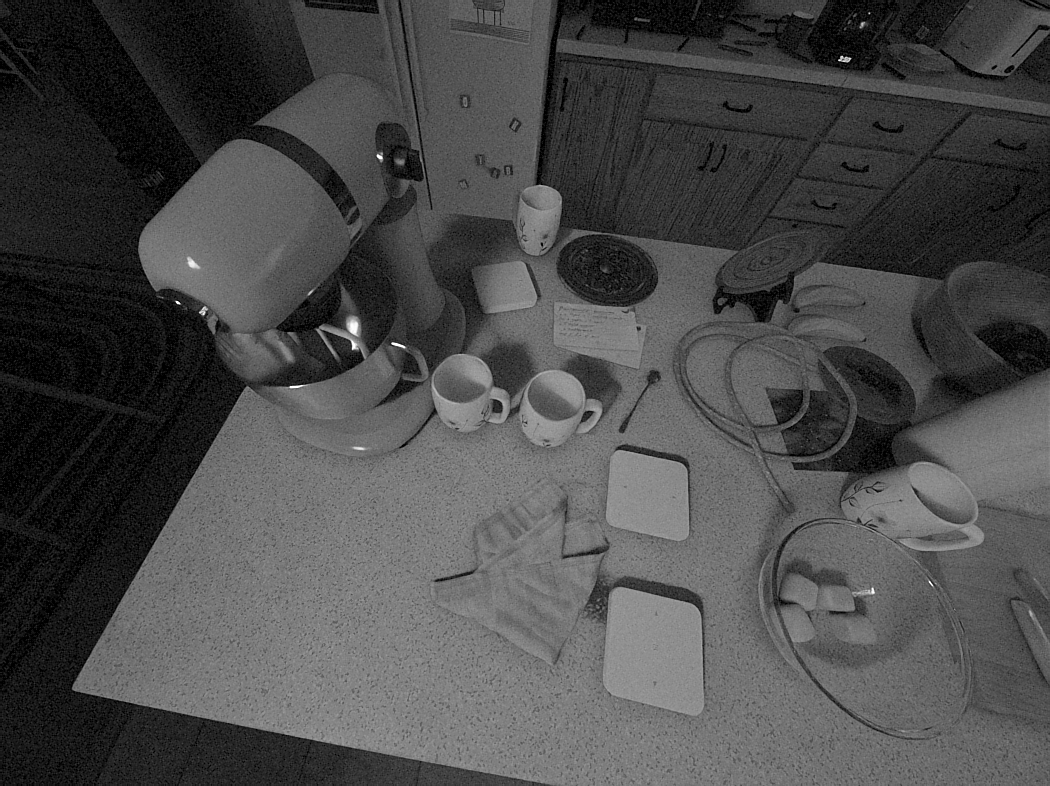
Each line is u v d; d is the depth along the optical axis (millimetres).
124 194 2228
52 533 1273
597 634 429
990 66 1326
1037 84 1367
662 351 641
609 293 701
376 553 463
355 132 338
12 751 997
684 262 759
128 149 2001
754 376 623
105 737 1020
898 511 431
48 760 993
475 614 427
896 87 1312
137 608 422
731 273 714
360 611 431
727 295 687
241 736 1039
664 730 388
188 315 268
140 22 1702
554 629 414
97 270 1901
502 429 555
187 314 267
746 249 734
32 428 1459
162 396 1554
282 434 536
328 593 438
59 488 1350
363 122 346
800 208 1754
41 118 2632
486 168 1609
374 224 434
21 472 1372
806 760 380
